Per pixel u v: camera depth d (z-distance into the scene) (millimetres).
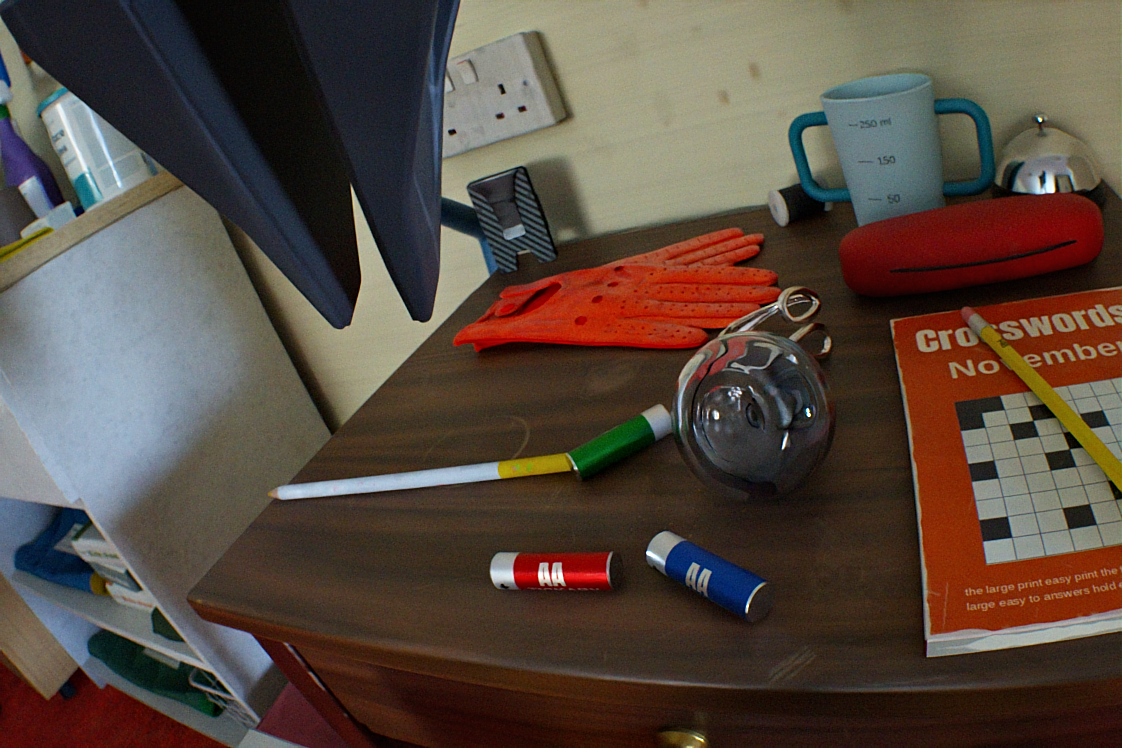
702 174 590
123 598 894
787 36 496
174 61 77
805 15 481
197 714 1050
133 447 680
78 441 621
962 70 451
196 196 773
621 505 298
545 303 480
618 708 263
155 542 689
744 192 584
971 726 197
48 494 627
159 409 714
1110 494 183
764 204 582
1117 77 393
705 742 253
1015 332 278
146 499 686
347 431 459
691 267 462
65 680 1284
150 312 712
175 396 735
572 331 446
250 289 842
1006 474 213
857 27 469
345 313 124
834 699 187
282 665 378
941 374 276
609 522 291
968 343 286
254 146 96
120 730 1168
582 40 562
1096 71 399
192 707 1051
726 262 473
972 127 472
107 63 75
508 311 498
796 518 252
